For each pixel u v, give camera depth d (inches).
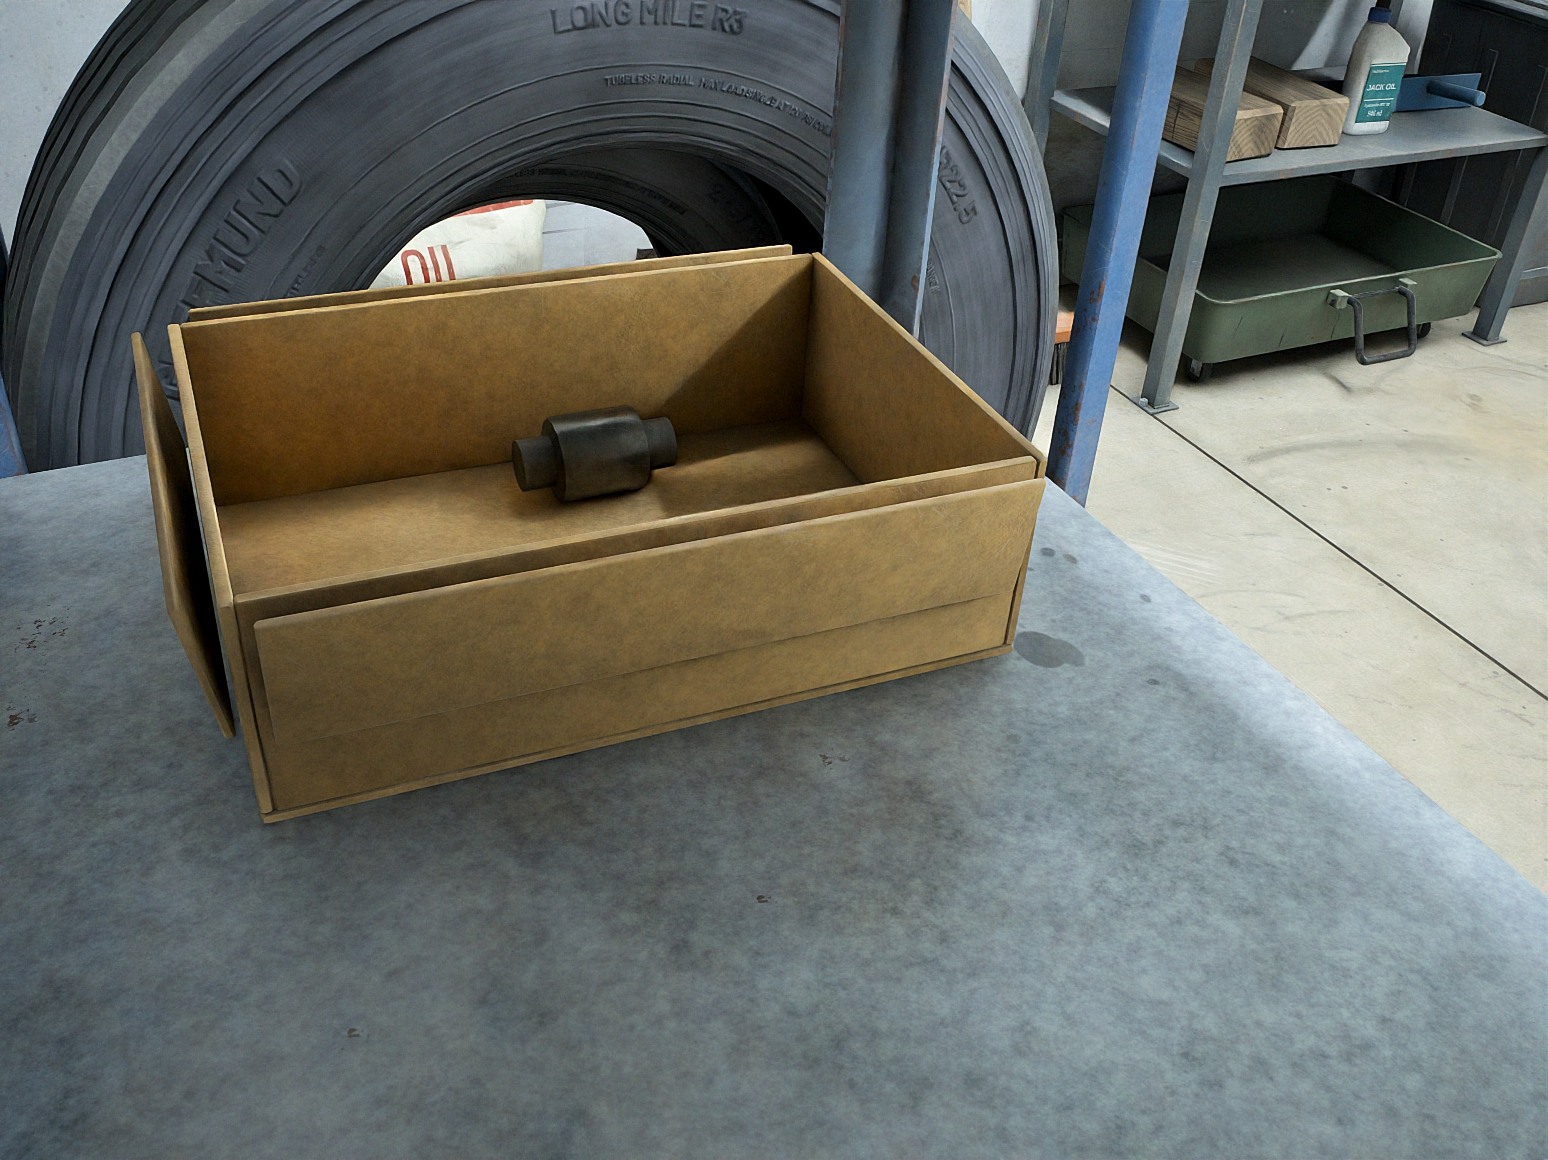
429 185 45.76
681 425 22.64
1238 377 111.52
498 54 44.03
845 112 23.99
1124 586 20.24
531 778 16.33
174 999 13.54
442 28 42.92
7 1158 12.10
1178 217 122.39
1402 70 105.49
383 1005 13.63
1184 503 95.15
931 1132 12.84
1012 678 18.36
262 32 41.19
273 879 14.85
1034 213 56.91
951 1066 13.44
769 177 51.99
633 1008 13.78
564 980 14.00
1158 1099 13.26
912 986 14.19
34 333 43.38
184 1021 13.35
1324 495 97.12
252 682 14.42
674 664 16.54
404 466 21.10
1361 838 16.29
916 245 24.85
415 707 15.14
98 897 14.51
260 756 14.94
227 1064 12.99
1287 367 113.56
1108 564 20.69
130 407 44.92
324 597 14.20
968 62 52.05
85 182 41.81
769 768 16.70
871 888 15.24
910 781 16.65
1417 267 121.32
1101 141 119.20
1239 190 124.07
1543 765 75.02
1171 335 102.51
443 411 20.86
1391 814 16.65
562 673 15.67
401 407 20.56
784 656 17.17
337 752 15.31
